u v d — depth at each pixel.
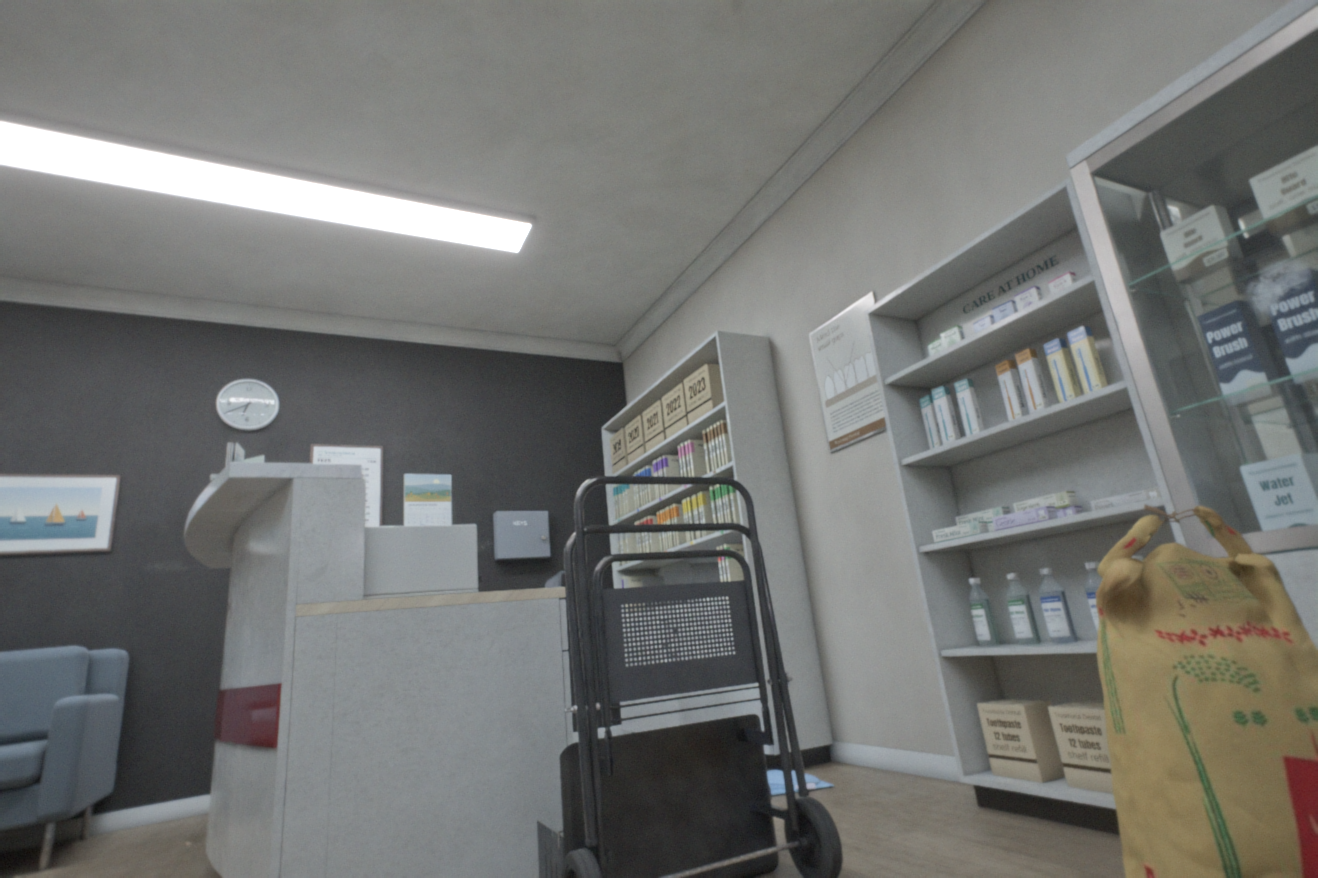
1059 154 2.203
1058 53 2.224
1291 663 1.135
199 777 3.453
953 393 2.495
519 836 1.784
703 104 2.918
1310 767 1.059
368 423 4.288
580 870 1.363
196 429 3.881
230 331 4.105
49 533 3.467
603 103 2.858
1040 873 1.559
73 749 2.742
